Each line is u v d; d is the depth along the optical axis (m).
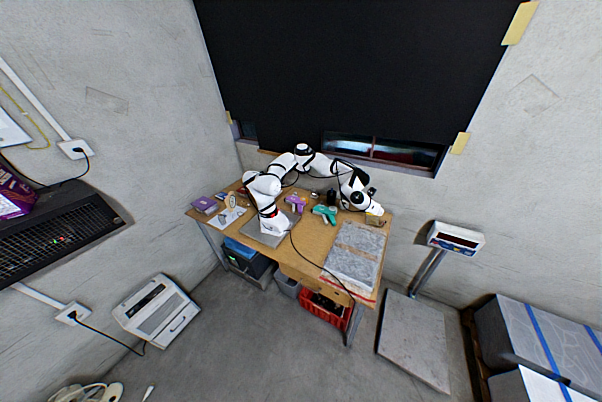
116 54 0.910
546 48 0.619
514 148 0.794
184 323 1.422
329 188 1.440
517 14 0.606
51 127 0.797
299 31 0.942
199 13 1.154
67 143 0.823
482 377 1.080
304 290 1.507
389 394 1.118
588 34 0.569
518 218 0.931
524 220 0.923
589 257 0.878
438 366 1.160
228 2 1.032
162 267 1.392
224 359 1.276
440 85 0.795
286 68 1.079
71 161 0.870
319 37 0.914
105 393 1.043
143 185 1.150
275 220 1.085
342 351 1.295
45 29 0.727
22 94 0.718
